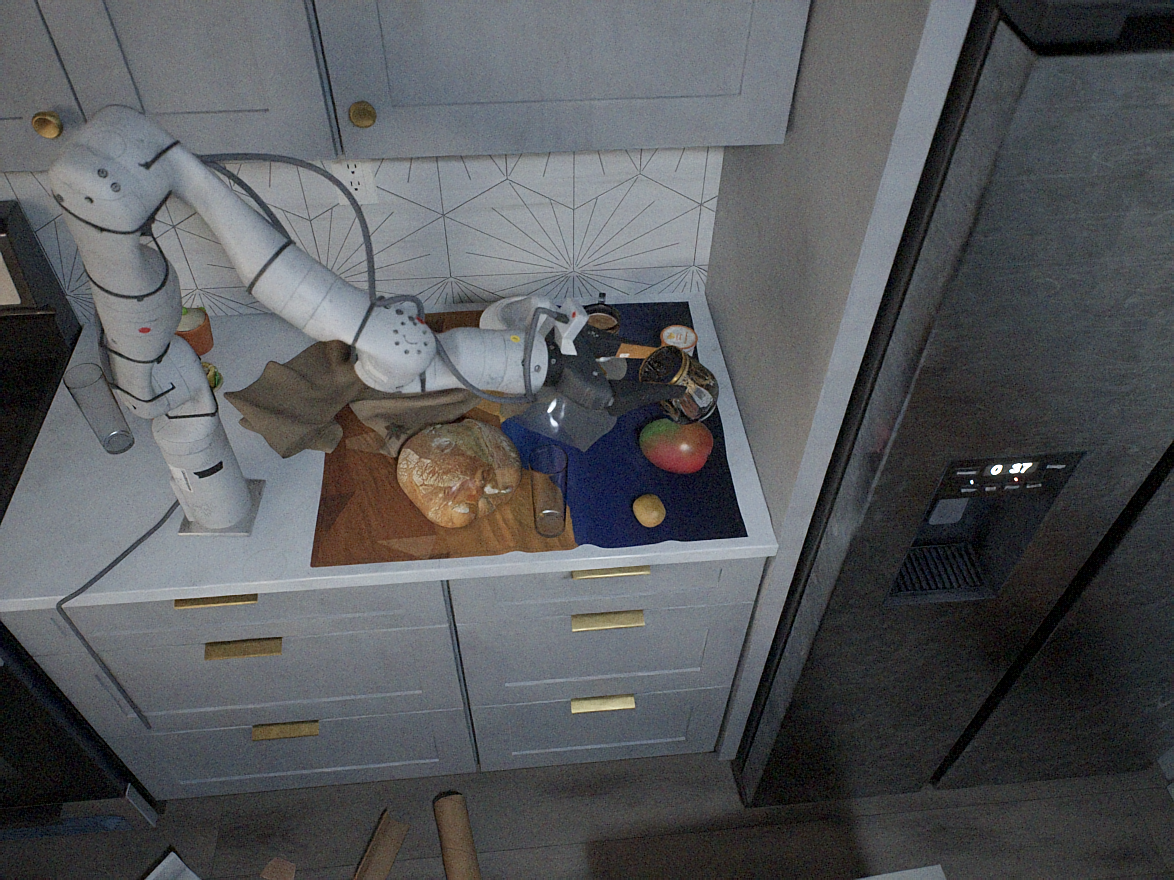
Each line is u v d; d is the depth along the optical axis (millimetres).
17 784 1744
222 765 1868
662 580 1524
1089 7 744
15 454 1538
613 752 1993
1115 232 905
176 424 1293
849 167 1054
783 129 1252
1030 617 1467
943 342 993
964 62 875
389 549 1417
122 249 904
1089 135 820
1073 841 2032
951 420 1091
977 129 860
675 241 1766
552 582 1496
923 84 883
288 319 942
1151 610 1490
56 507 1463
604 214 1705
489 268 1770
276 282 913
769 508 1483
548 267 1782
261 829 2022
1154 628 1538
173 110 1156
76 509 1461
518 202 1668
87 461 1530
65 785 1767
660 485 1502
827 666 1523
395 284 1776
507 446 1469
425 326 967
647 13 1124
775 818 2056
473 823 2038
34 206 1580
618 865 1983
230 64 1120
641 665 1731
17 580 1369
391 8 1091
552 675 1726
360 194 1619
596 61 1163
